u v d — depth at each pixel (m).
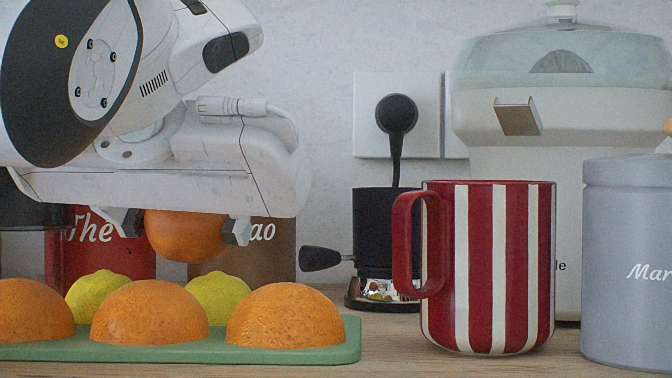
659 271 0.609
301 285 0.672
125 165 0.678
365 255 0.863
